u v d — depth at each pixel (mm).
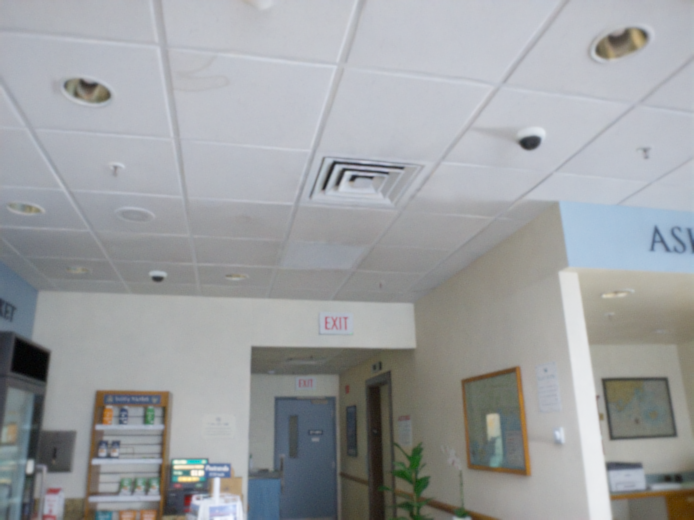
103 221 3230
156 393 4359
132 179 2712
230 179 2740
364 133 2344
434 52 1844
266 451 8311
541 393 3140
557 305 3035
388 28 1728
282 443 8386
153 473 4483
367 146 2451
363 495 6999
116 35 1725
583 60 1887
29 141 2332
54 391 4529
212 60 1860
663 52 1842
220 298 5060
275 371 8285
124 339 4774
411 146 2457
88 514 4030
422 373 5100
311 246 3749
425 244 3738
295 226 3372
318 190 2930
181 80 1961
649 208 3185
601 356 5703
